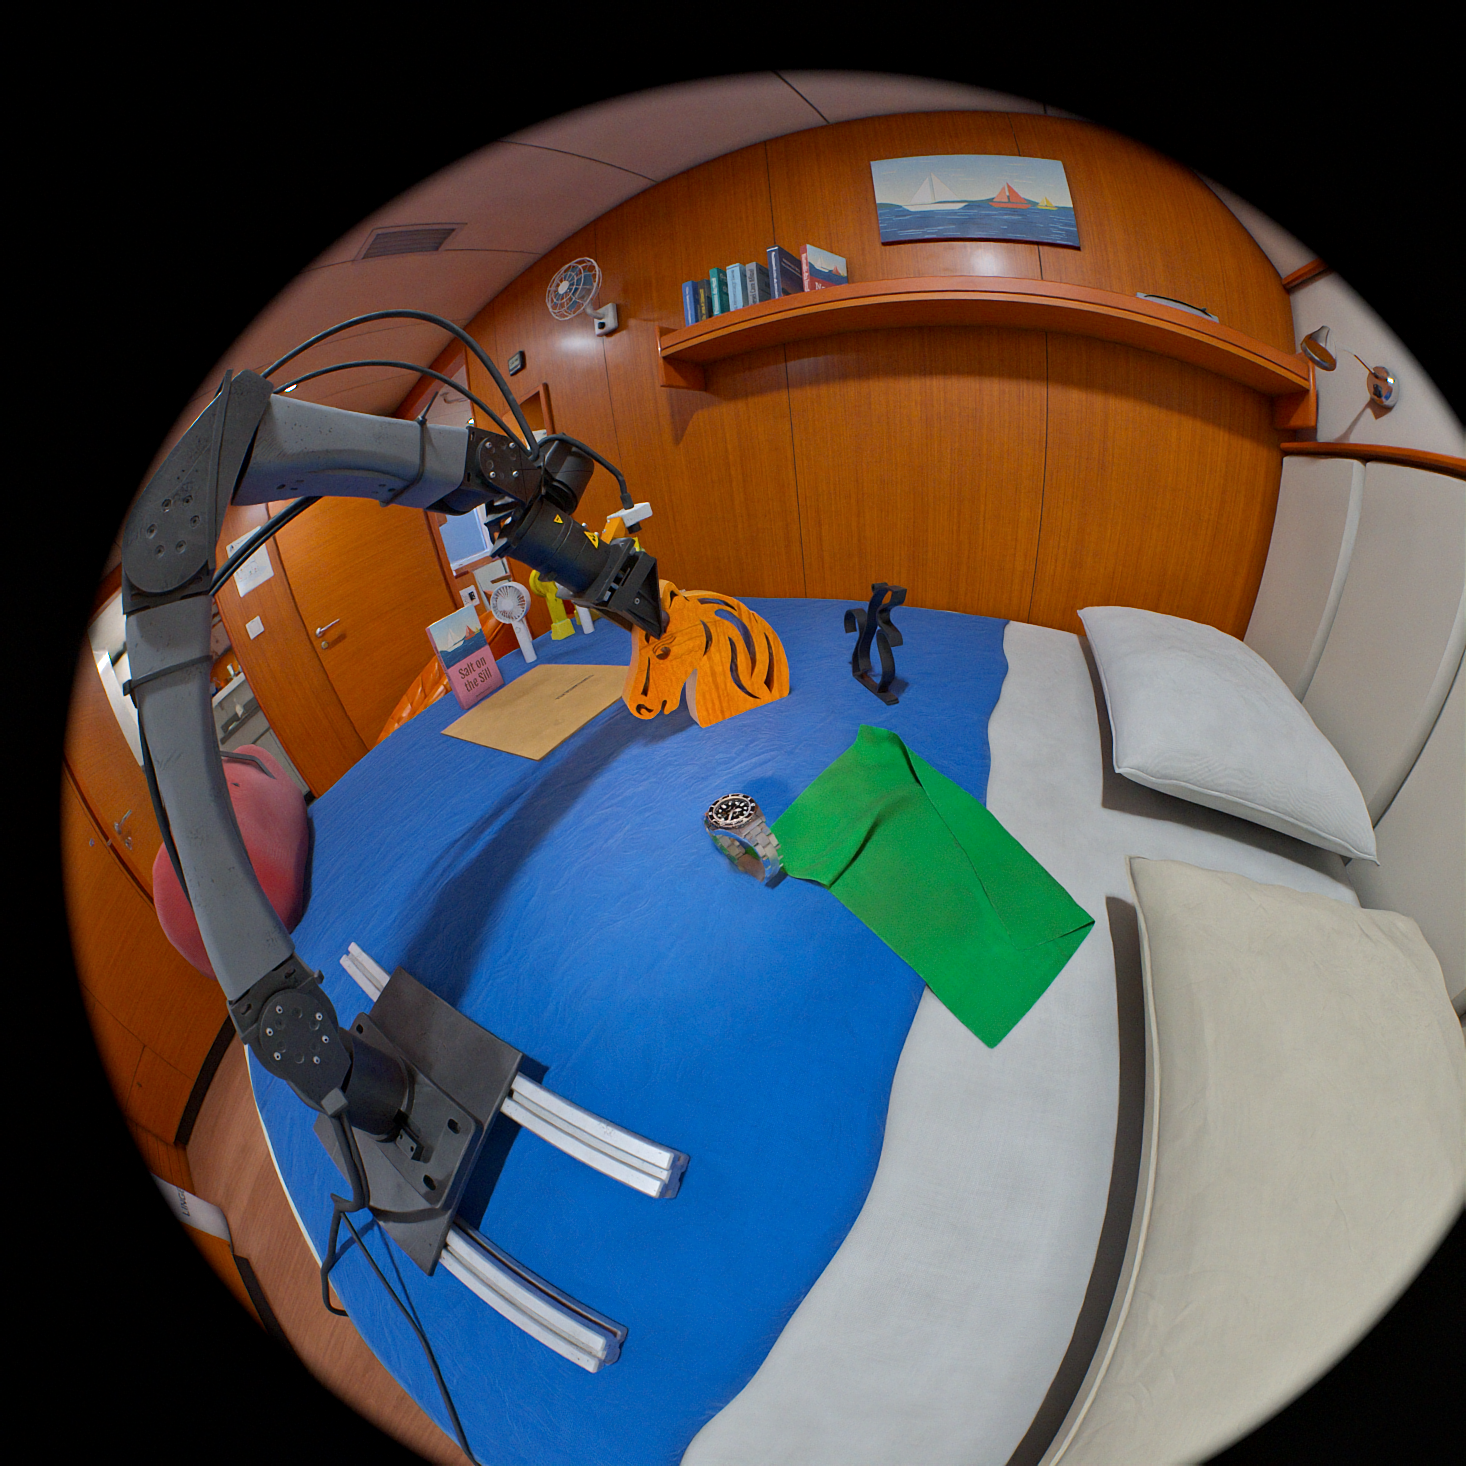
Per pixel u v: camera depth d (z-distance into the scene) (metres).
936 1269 0.149
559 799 0.469
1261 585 0.519
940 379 0.584
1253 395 0.271
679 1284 0.142
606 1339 0.094
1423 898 0.147
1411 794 0.183
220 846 0.069
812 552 0.996
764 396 0.724
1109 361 0.404
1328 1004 0.108
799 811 0.422
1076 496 0.655
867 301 0.407
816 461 0.818
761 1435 0.063
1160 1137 0.137
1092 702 0.572
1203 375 0.312
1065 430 0.563
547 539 0.285
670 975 0.300
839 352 0.598
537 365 0.711
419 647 1.619
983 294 0.334
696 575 1.162
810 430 0.764
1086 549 0.724
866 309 0.435
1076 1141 0.192
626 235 0.345
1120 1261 0.124
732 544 1.053
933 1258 0.155
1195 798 0.344
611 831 0.421
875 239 0.342
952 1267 0.149
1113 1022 0.245
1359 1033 0.086
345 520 0.921
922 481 0.773
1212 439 0.406
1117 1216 0.148
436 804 0.492
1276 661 0.501
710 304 0.481
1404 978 0.085
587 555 0.324
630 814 0.438
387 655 1.452
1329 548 0.280
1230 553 0.549
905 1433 0.061
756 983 0.293
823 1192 0.187
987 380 0.550
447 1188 0.132
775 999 0.283
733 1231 0.170
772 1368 0.104
